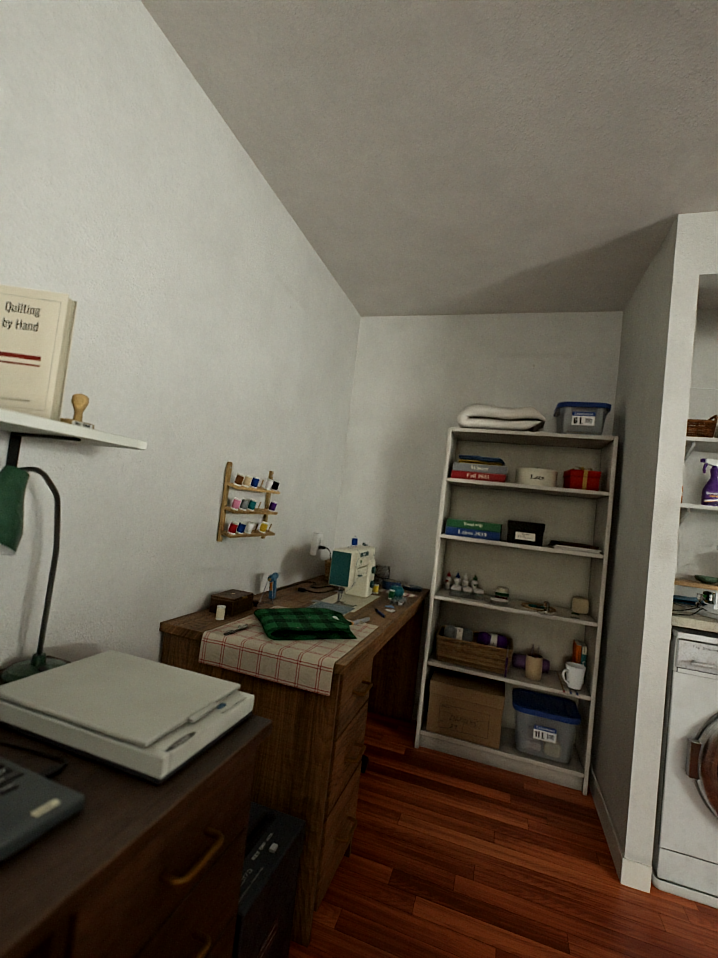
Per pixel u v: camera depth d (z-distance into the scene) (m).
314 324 2.238
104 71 1.053
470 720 2.202
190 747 0.699
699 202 1.580
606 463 2.210
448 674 2.381
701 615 1.663
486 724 2.179
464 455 2.374
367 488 2.760
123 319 1.168
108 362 1.138
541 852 1.635
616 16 1.042
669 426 1.601
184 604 1.503
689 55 1.107
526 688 2.392
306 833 1.213
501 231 1.862
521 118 1.332
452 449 2.435
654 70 1.152
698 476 2.243
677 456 1.587
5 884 0.465
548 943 1.281
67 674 0.842
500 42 1.128
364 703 1.490
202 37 1.201
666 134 1.330
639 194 1.575
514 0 1.034
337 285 2.463
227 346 1.592
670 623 1.553
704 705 1.546
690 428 2.064
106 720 0.699
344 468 2.816
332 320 2.443
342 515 2.795
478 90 1.261
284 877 1.065
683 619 1.572
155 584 1.367
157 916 0.615
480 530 2.272
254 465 1.834
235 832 0.795
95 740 0.680
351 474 2.798
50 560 1.041
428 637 2.280
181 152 1.303
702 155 1.387
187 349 1.403
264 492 1.930
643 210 1.649
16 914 0.435
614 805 1.707
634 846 1.532
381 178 1.641
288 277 1.952
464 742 2.192
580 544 2.323
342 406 2.706
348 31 1.143
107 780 0.642
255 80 1.309
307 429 2.275
